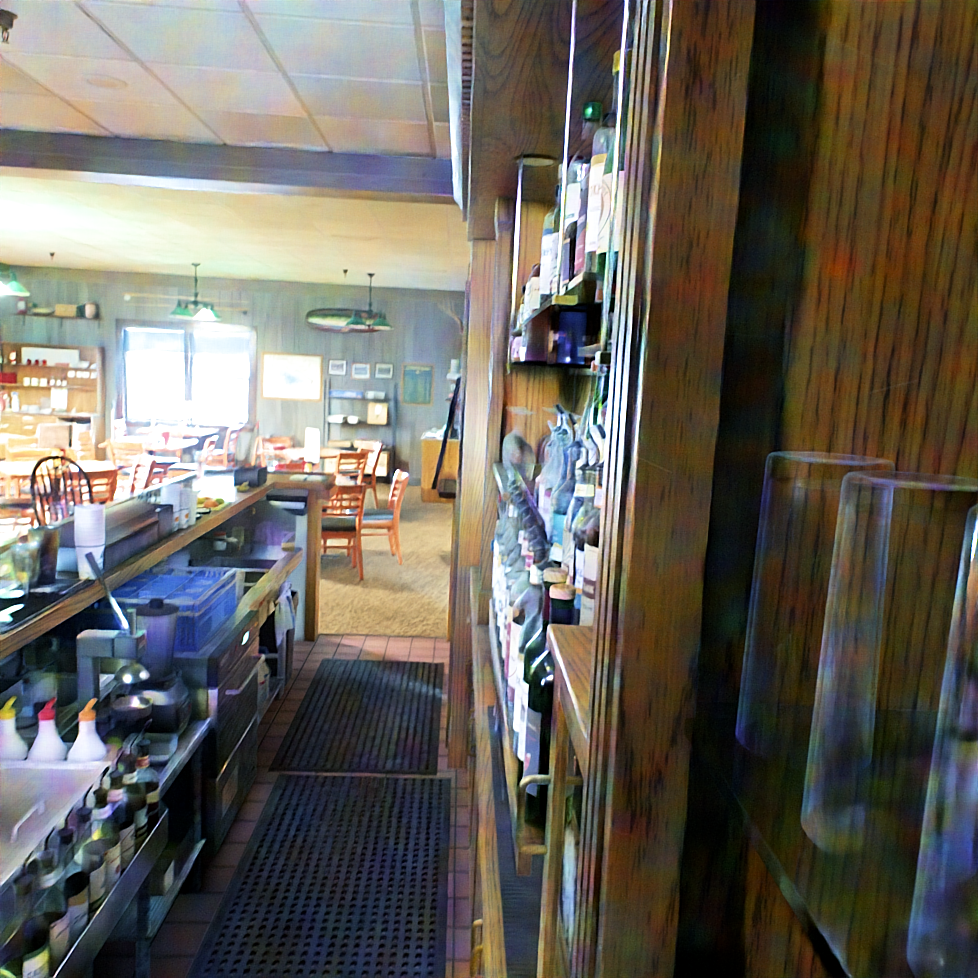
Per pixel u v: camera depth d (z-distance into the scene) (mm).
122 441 9862
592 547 1220
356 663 5297
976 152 473
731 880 526
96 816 2070
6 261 12564
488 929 1355
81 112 4563
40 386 12917
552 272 1686
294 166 5050
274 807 3548
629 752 481
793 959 534
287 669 4894
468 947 2766
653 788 485
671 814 487
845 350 485
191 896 2963
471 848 2933
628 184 500
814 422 490
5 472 7567
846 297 481
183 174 5042
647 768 483
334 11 3069
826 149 470
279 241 8898
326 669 5169
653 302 449
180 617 2964
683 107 437
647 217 458
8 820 1999
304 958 2668
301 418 13376
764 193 472
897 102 468
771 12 460
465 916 2920
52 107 4485
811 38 463
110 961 2638
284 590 4425
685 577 469
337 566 7861
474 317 3694
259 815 3500
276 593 4635
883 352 486
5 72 3973
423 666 5301
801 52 463
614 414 506
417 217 7076
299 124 4519
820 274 479
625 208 502
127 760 2239
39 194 6996
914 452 494
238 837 3334
